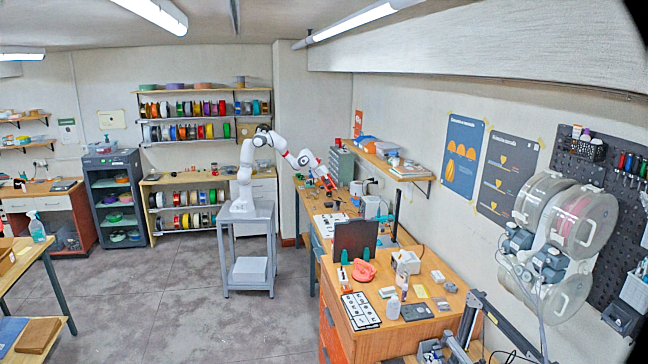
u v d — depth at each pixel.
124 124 3.528
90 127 3.465
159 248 3.695
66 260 3.367
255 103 3.557
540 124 1.156
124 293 2.901
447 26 0.948
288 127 3.294
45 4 1.071
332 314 1.686
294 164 2.659
